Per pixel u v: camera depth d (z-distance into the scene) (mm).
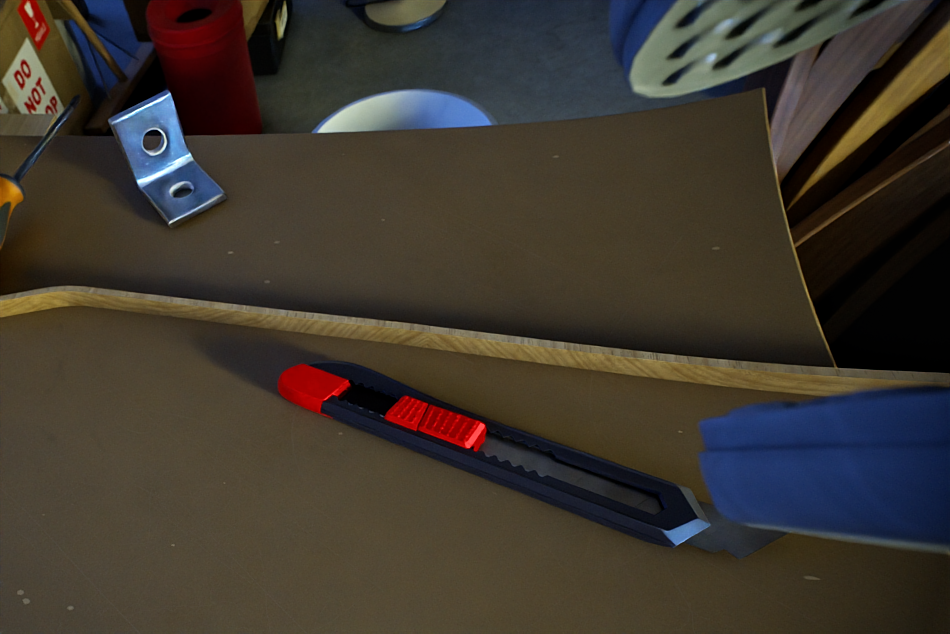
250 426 270
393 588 223
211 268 329
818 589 208
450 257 306
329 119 1094
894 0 70
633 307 273
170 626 228
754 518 57
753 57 71
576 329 271
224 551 240
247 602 228
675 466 232
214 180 369
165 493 259
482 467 234
